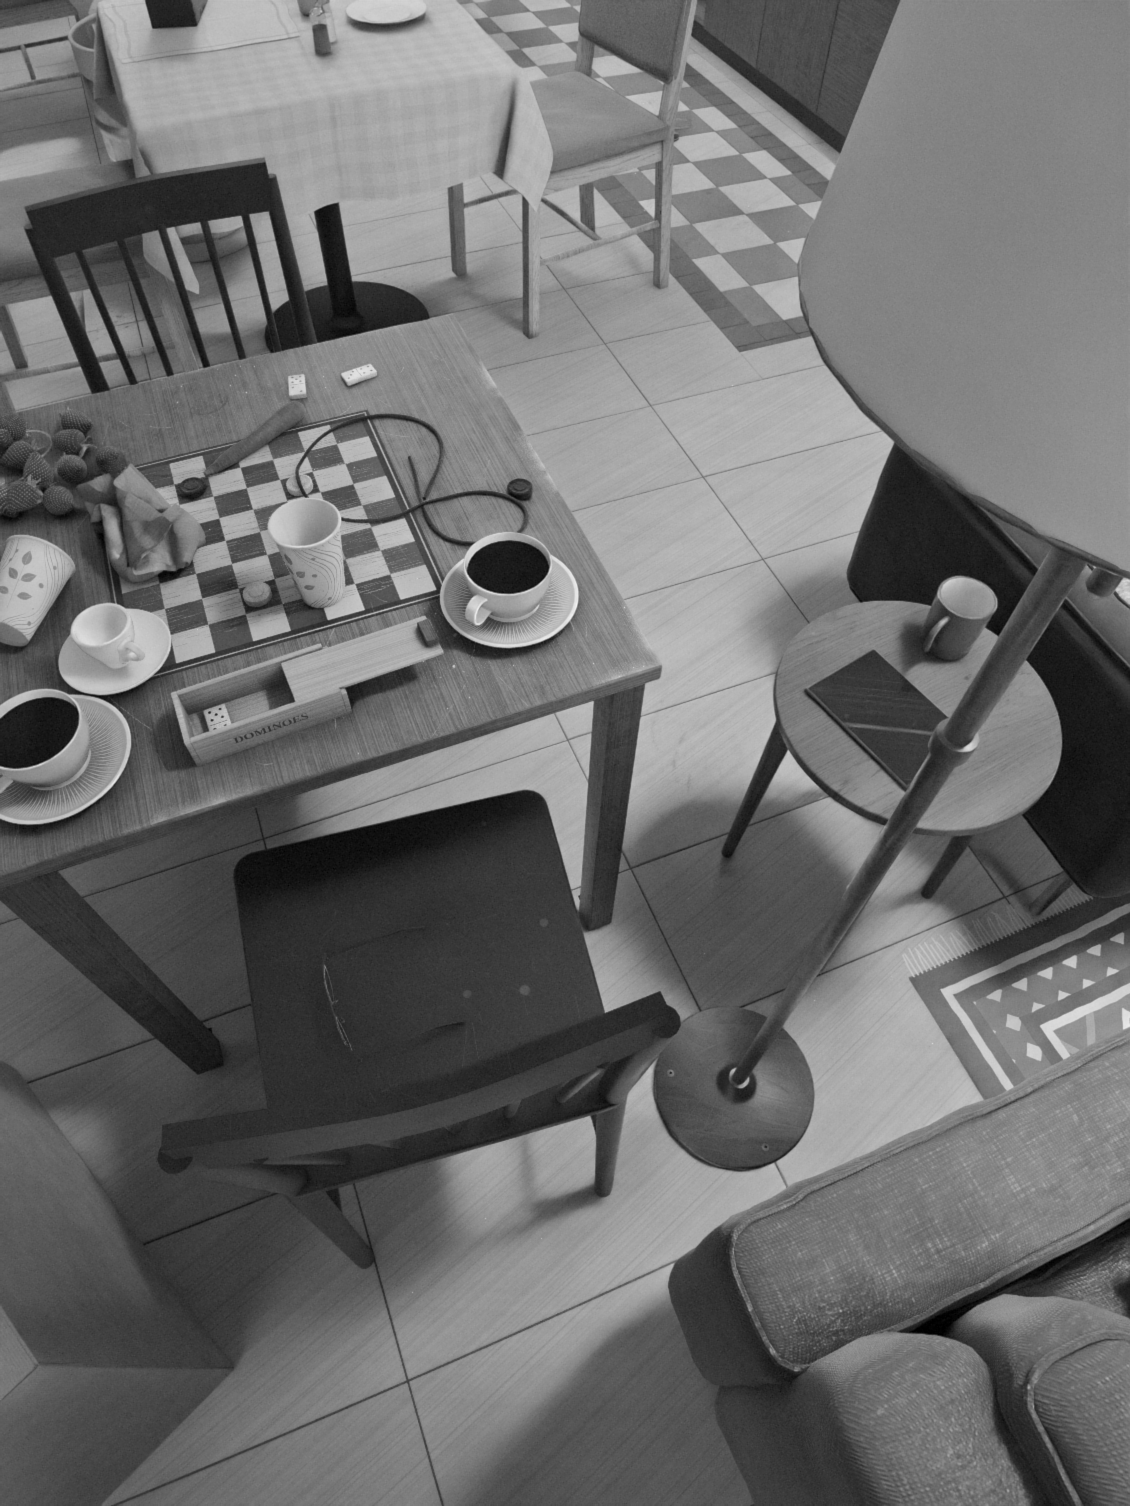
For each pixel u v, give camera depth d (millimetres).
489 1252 1381
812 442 2436
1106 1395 611
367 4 2149
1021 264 300
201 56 2006
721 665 2013
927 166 323
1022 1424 633
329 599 1093
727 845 1722
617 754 1205
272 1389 1279
